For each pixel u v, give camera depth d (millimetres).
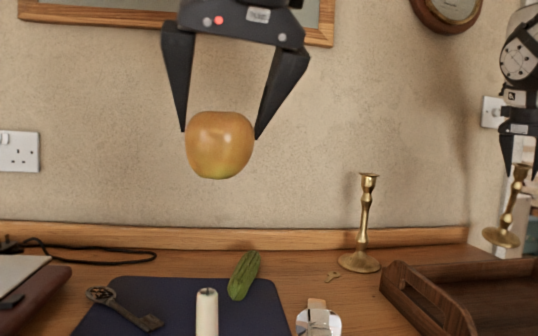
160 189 621
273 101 273
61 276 388
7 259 407
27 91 547
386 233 694
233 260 581
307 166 676
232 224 659
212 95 621
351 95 677
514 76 412
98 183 595
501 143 580
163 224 630
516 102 509
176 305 398
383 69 686
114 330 328
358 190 707
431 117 724
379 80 687
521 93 496
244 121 276
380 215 725
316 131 671
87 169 588
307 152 673
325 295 466
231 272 528
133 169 606
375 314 413
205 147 267
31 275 379
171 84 243
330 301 448
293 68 249
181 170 626
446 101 728
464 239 745
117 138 593
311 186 683
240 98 632
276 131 654
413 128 717
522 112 516
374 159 706
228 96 627
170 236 601
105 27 563
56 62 552
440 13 655
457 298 447
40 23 538
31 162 556
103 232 574
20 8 511
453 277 500
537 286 490
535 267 524
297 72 252
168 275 493
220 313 390
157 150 612
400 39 685
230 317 383
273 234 641
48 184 575
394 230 699
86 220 598
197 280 477
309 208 688
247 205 660
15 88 542
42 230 549
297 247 655
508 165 588
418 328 370
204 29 206
